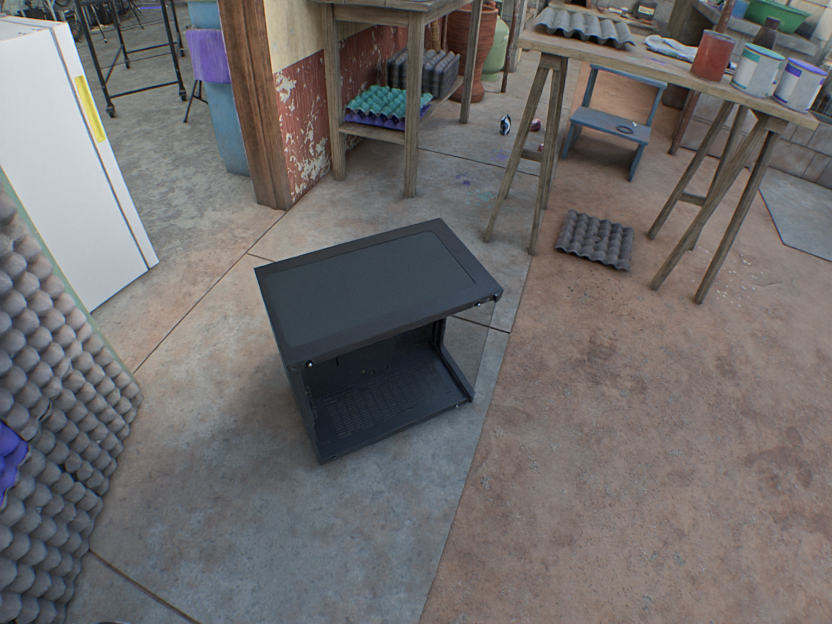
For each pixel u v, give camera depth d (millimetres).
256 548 876
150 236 1587
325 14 1410
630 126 2048
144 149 2087
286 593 818
